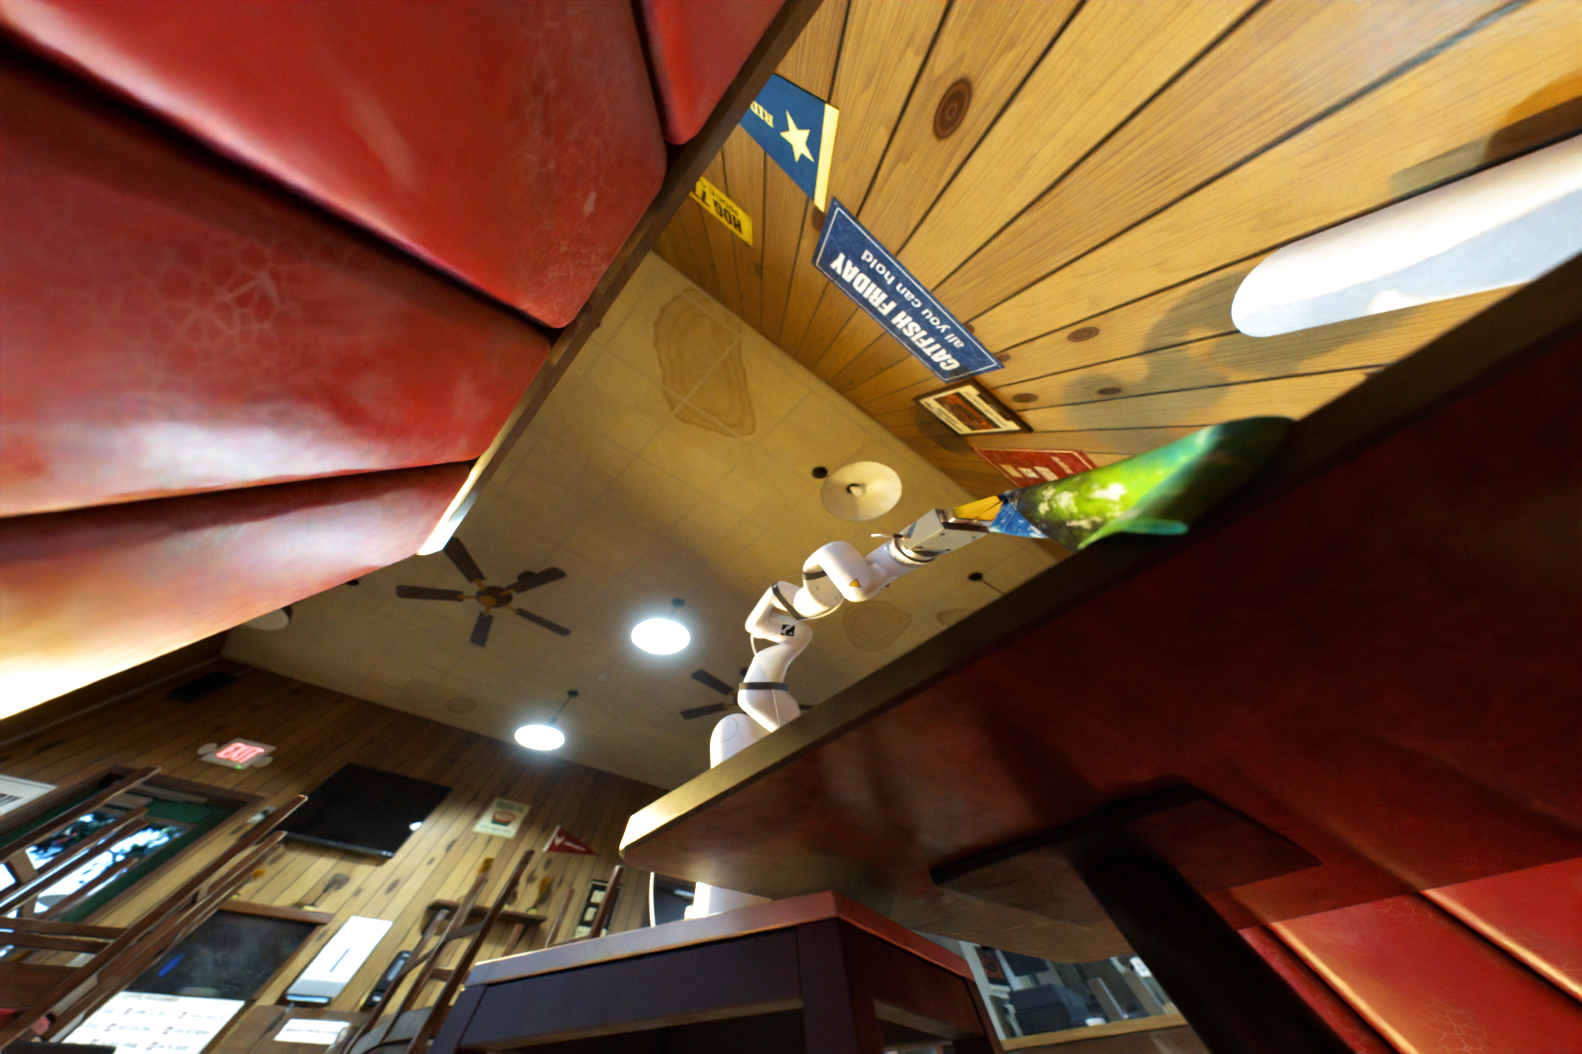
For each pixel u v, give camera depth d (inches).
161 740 99.35
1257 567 5.64
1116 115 15.24
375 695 131.99
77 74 3.66
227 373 6.14
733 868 10.92
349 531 12.05
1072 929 14.52
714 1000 9.05
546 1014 10.45
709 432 87.25
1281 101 12.53
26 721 86.60
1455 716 7.73
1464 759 8.61
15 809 80.15
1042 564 108.64
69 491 5.69
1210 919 9.09
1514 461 4.84
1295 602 6.02
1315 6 10.70
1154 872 10.06
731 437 87.95
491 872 113.21
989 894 11.40
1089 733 7.78
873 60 18.70
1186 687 7.07
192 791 95.57
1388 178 12.65
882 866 11.06
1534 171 8.75
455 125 6.01
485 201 7.34
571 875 123.31
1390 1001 17.60
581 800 144.60
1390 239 10.67
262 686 120.39
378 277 6.94
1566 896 16.71
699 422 86.05
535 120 6.92
